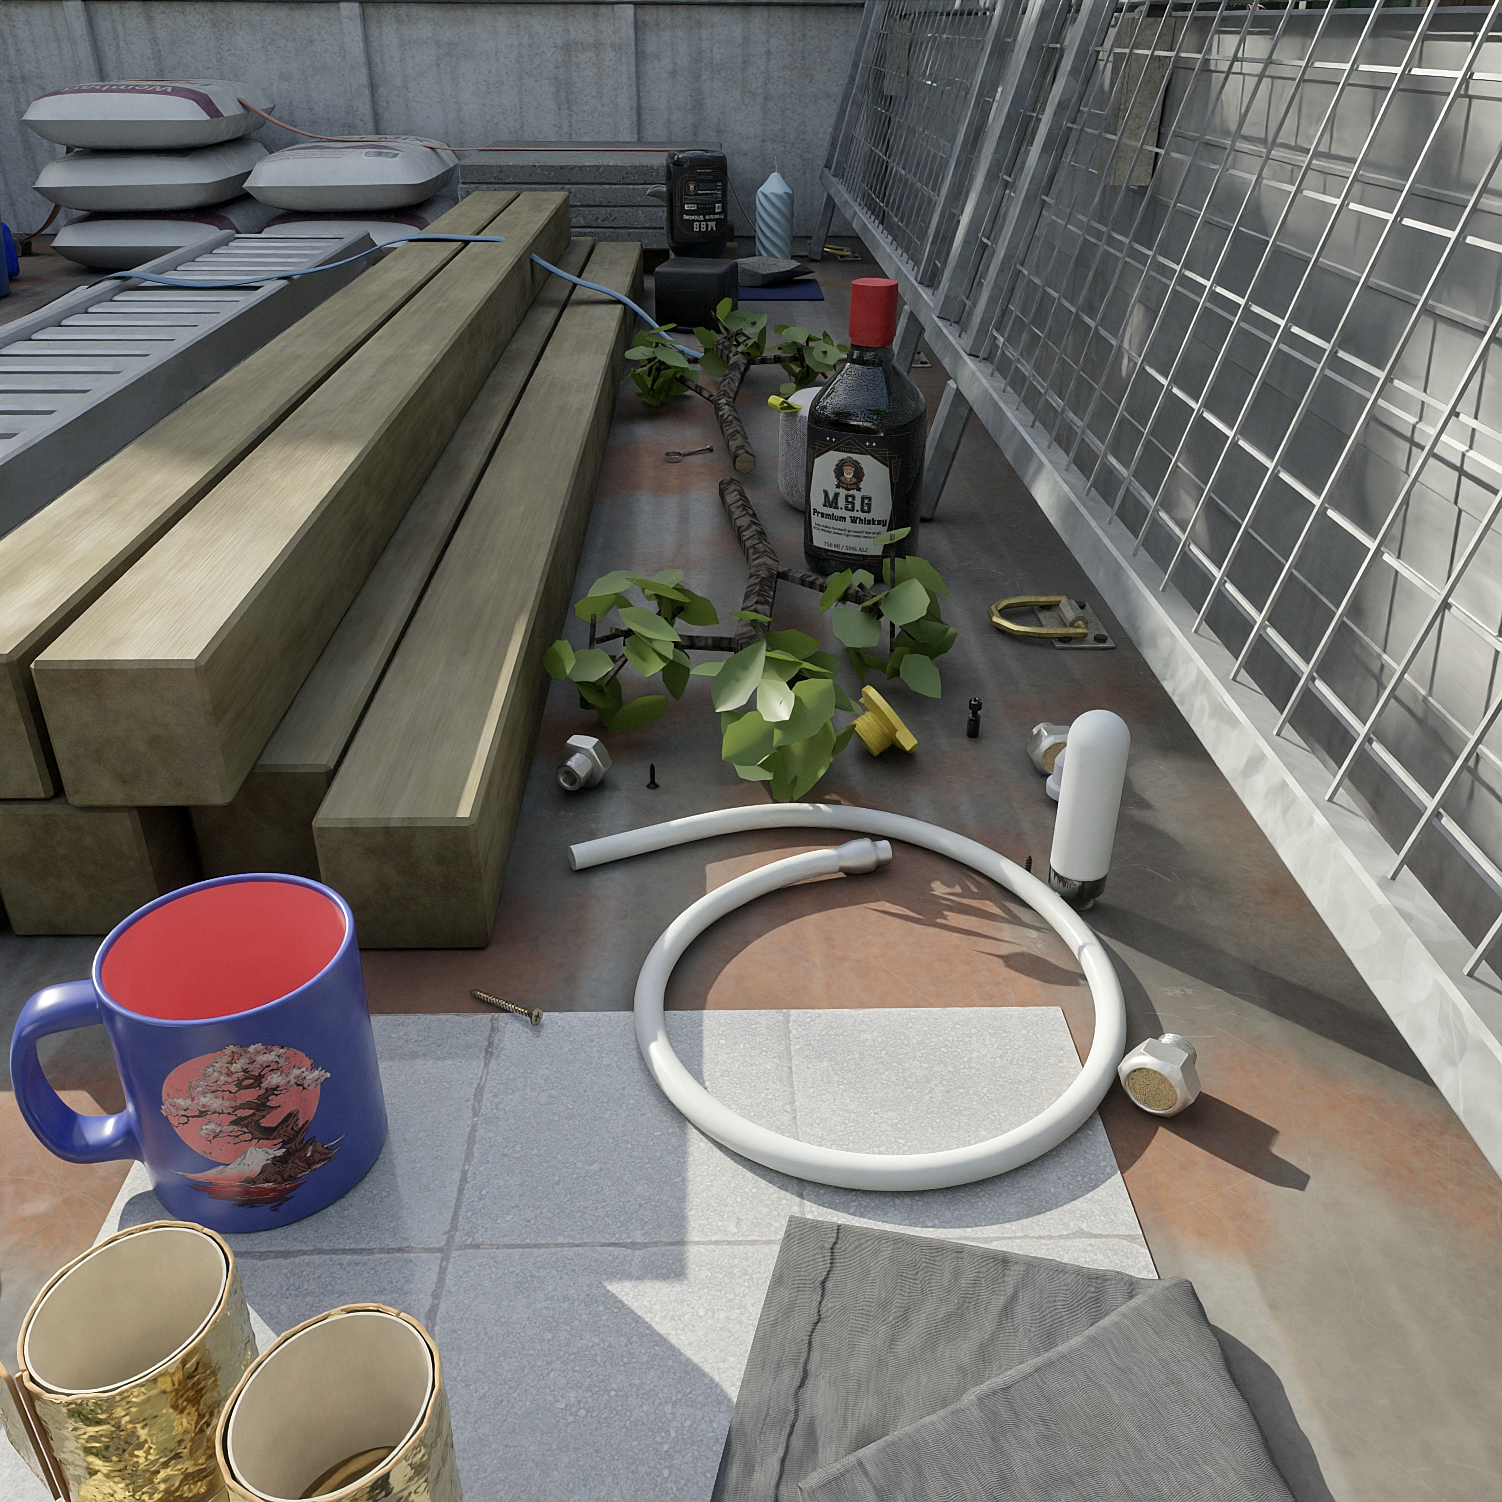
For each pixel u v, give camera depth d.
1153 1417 0.411
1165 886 0.688
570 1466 0.409
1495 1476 0.409
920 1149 0.525
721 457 1.359
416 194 2.265
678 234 1.978
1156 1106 0.539
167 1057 0.445
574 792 0.768
